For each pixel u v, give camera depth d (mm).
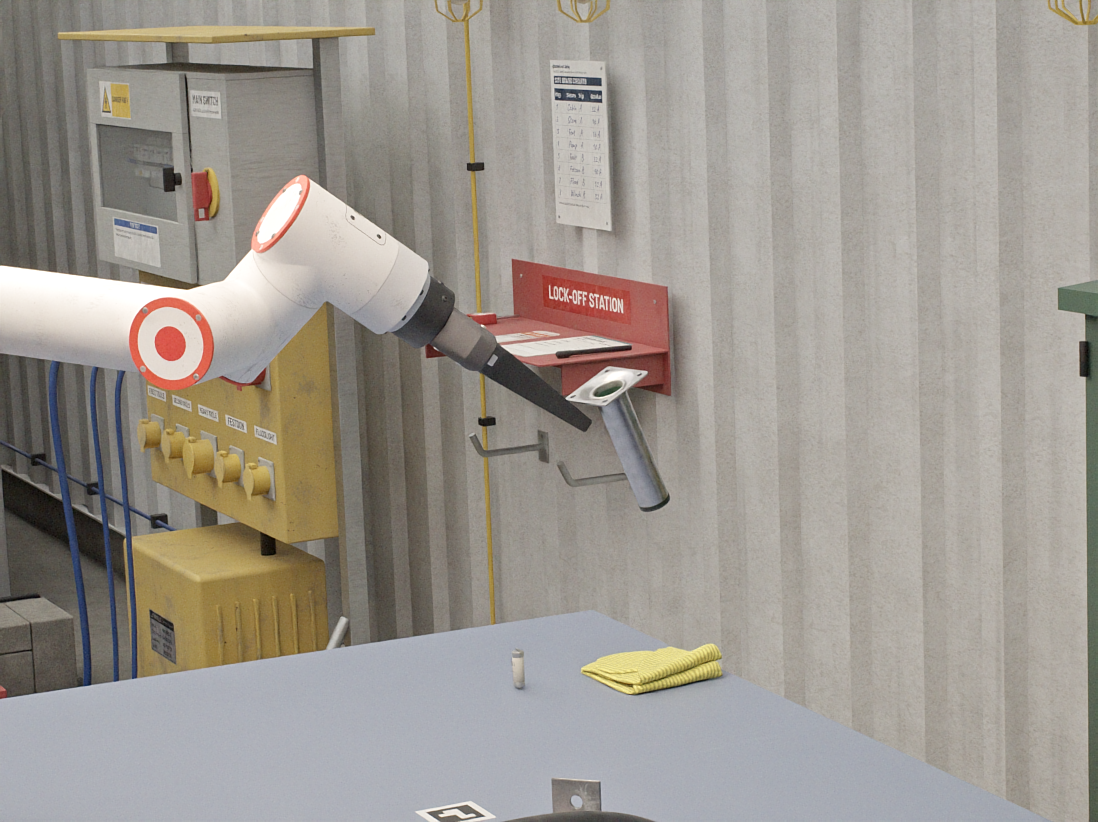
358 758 2907
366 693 3166
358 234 2336
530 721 3021
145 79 5439
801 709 3025
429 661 3299
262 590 5426
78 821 2729
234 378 2385
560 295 4946
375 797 2768
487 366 2401
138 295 2293
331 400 5253
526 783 2794
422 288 2373
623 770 2825
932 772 2775
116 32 5609
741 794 2728
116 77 5606
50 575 7723
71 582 7623
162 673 5628
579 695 3120
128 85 5539
